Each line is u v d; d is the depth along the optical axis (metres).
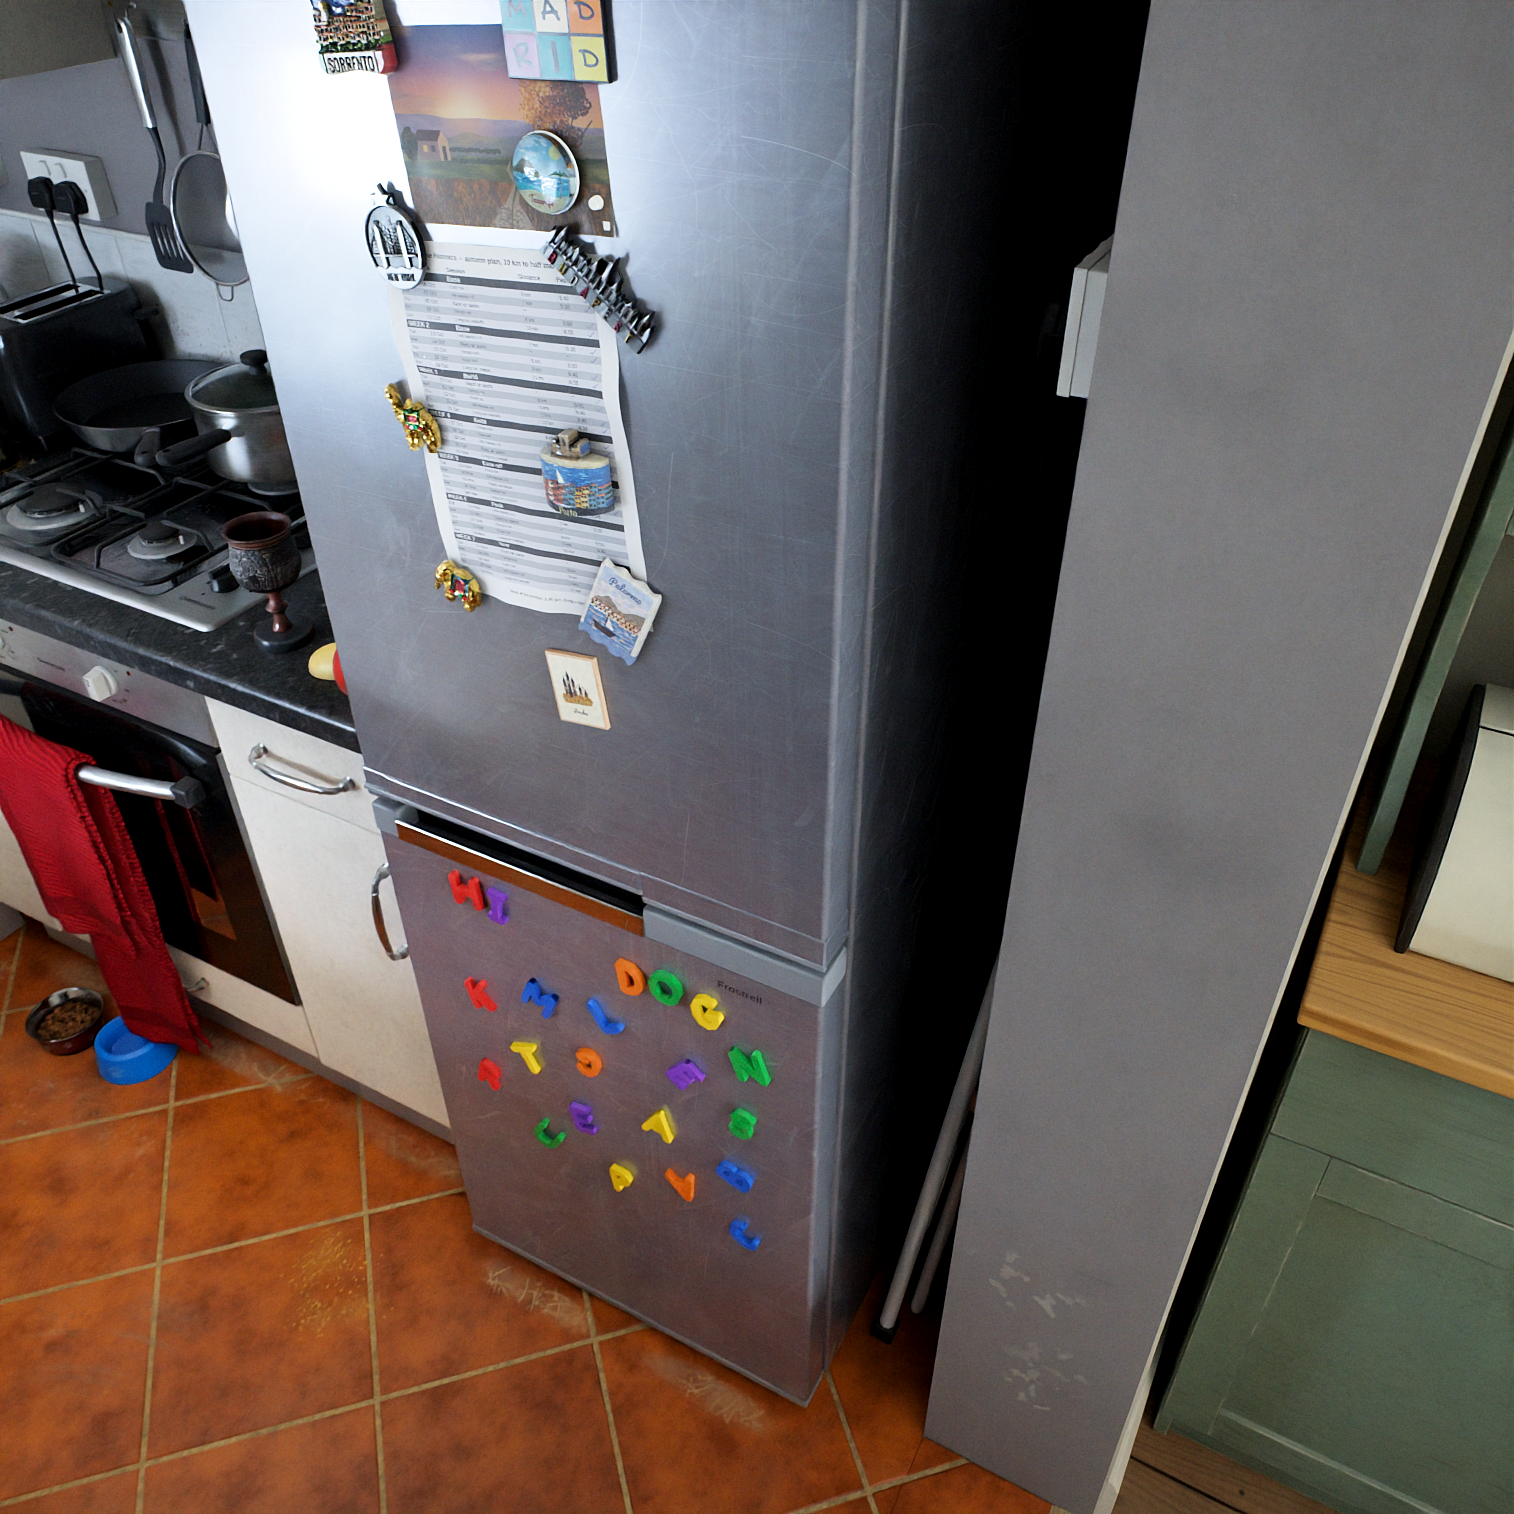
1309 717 0.890
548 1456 1.695
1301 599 0.848
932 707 1.252
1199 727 0.936
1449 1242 1.264
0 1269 1.911
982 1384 1.571
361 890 1.668
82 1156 2.067
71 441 2.061
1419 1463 1.476
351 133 0.935
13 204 2.163
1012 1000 1.183
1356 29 0.669
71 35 1.808
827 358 0.847
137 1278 1.898
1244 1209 1.378
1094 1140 1.233
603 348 0.930
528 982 1.437
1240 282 0.762
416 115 0.899
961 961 1.738
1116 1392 1.442
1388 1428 1.469
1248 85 0.706
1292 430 0.793
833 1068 1.317
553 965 1.407
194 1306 1.863
